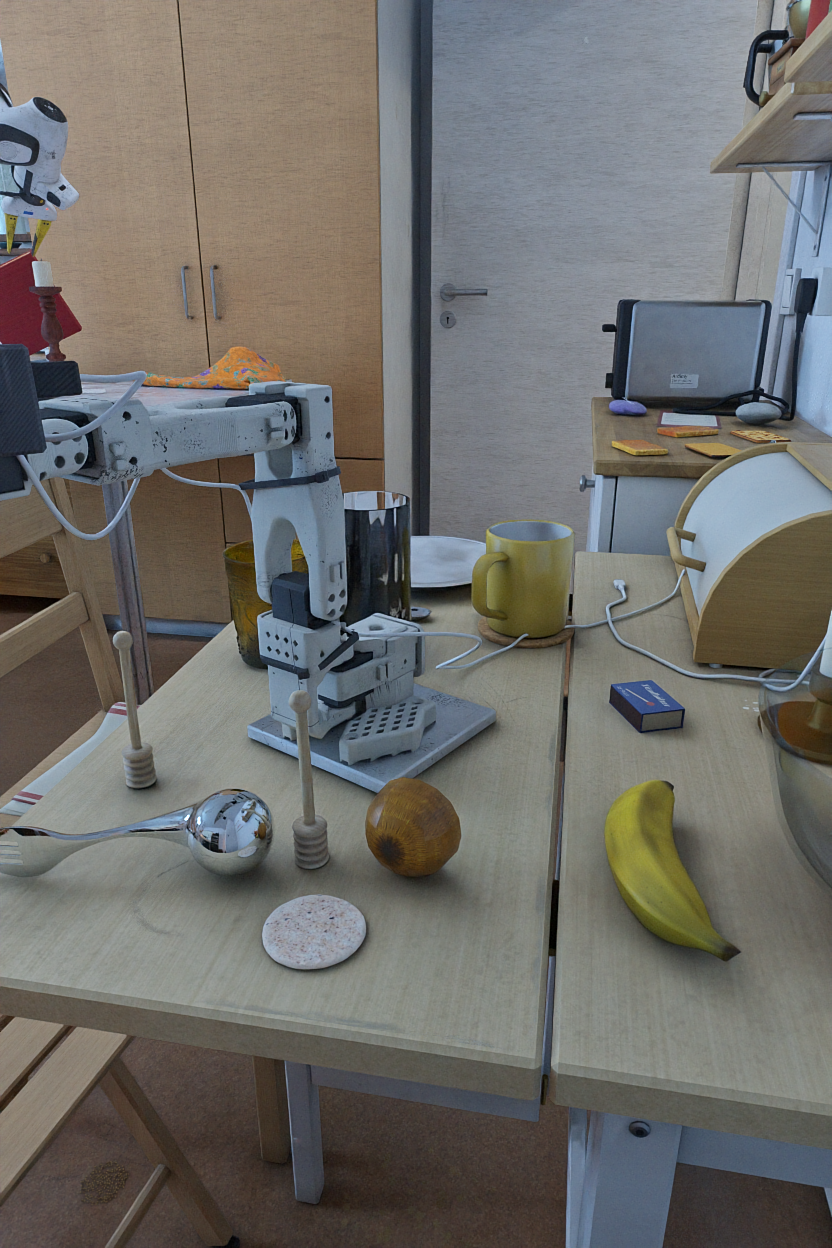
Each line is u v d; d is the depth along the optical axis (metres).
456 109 2.399
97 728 1.253
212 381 2.007
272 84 2.099
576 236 2.460
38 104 1.720
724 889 0.474
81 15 2.123
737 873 0.487
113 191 2.265
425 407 2.901
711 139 2.310
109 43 2.134
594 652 0.785
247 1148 1.118
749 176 2.367
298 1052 0.392
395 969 0.419
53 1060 0.713
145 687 1.599
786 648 0.731
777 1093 0.353
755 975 0.414
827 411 1.328
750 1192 1.062
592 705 0.685
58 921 0.452
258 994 0.405
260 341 2.339
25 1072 0.704
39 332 2.156
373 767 0.574
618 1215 0.435
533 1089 0.373
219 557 2.608
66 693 2.388
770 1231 1.018
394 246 2.350
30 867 0.482
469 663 0.751
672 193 2.375
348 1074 0.954
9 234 1.937
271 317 2.309
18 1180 0.621
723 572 0.723
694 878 0.483
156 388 2.046
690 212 2.383
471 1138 1.130
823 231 1.423
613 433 1.289
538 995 0.403
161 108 2.167
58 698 2.359
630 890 0.439
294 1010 0.395
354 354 2.304
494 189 2.455
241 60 2.092
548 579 0.778
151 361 2.419
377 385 2.323
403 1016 0.392
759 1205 1.047
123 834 0.489
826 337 1.362
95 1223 1.028
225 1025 0.395
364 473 2.422
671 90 2.286
